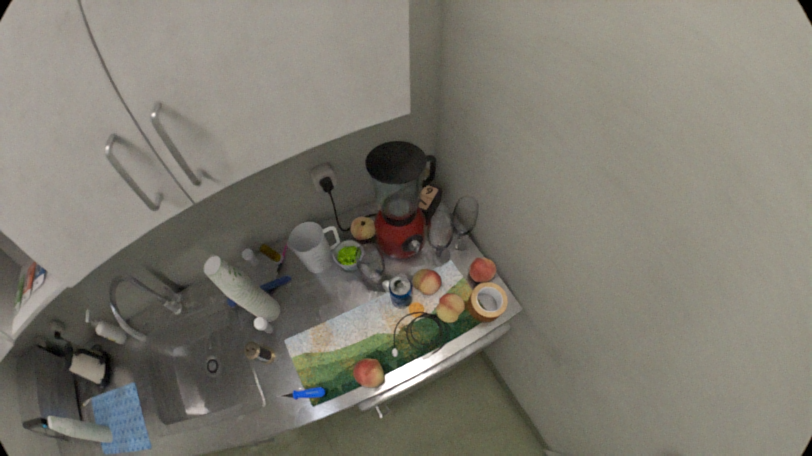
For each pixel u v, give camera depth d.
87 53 0.125
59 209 0.206
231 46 0.250
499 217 0.862
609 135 0.399
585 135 0.450
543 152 0.576
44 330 0.463
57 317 0.509
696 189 0.274
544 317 0.836
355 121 0.441
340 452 1.277
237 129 0.342
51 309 0.469
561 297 0.719
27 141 0.108
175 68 0.226
